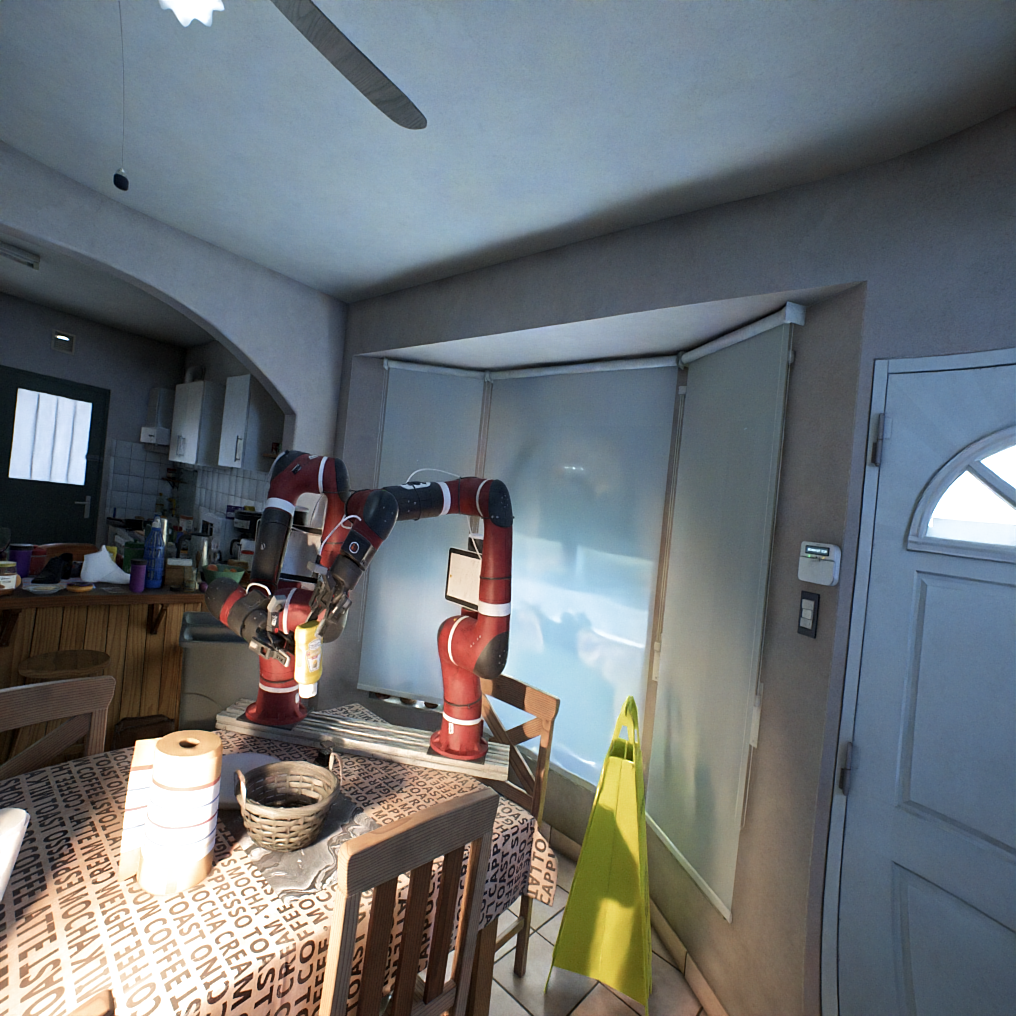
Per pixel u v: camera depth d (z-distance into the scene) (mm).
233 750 1713
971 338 1535
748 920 1935
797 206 1862
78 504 5479
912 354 1615
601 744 2827
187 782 1108
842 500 1725
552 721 2160
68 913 1064
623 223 2285
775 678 1934
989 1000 1481
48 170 2591
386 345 3463
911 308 1625
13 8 1796
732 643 2121
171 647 3106
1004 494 1464
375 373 3705
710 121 1643
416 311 3275
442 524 3595
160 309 4649
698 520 2424
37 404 5217
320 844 1331
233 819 1368
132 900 1085
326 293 3673
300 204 2525
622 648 2783
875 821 1598
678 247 2154
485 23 1422
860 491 1682
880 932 1586
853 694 1653
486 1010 1588
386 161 2100
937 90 1483
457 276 3042
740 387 2228
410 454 3627
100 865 1167
